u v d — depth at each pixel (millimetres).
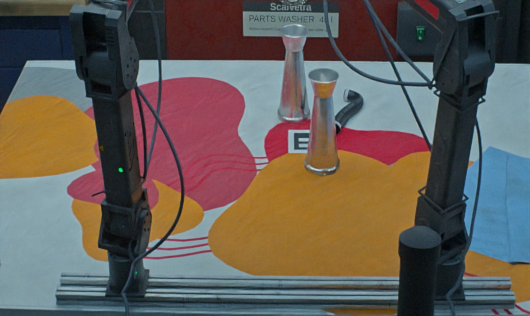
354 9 2660
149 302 1704
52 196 1991
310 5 2661
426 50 2653
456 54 1475
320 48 2713
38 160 2105
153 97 2335
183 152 2130
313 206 1960
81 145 2155
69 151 2135
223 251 1839
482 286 1723
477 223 1907
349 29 2686
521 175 2038
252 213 1941
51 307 1704
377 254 1830
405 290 965
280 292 1706
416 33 2630
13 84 2705
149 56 3401
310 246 1852
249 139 2174
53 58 2667
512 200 1952
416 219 1674
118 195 1634
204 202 1973
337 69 2452
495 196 1984
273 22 2686
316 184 2025
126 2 1469
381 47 2704
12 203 1970
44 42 2648
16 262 1809
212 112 2274
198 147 2147
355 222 1915
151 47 3386
